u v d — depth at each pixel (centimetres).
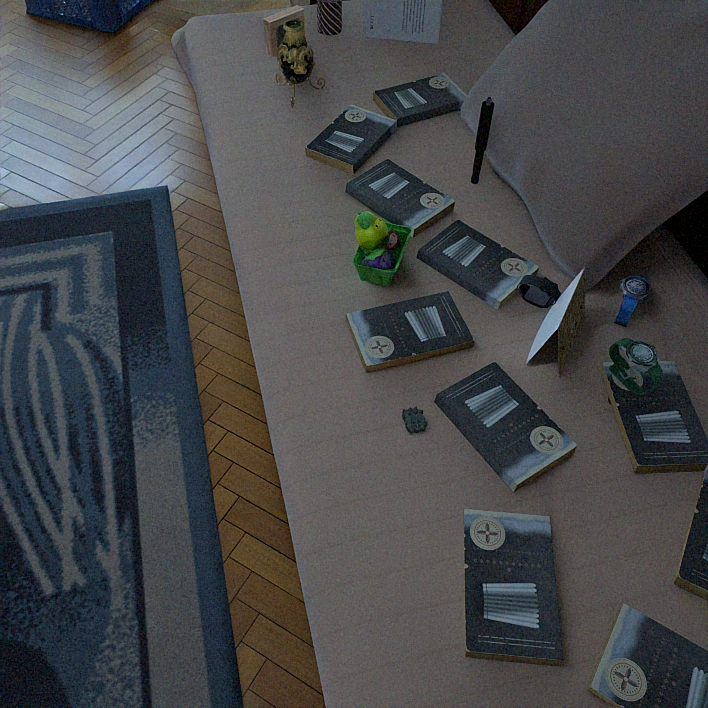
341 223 129.4
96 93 246.7
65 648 131.0
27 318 181.2
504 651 80.9
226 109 151.9
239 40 169.7
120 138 230.6
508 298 117.2
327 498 94.9
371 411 103.6
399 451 99.5
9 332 178.2
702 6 110.3
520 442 98.2
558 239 117.4
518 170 124.2
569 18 122.7
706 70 105.3
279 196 133.9
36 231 201.6
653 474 97.5
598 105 114.2
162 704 125.2
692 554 88.2
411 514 93.5
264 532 146.0
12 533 144.9
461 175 138.3
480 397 102.9
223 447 158.5
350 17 177.1
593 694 80.1
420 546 90.8
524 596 84.8
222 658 130.0
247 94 155.3
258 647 131.9
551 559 87.7
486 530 90.0
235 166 139.8
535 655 80.7
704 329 113.7
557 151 117.2
